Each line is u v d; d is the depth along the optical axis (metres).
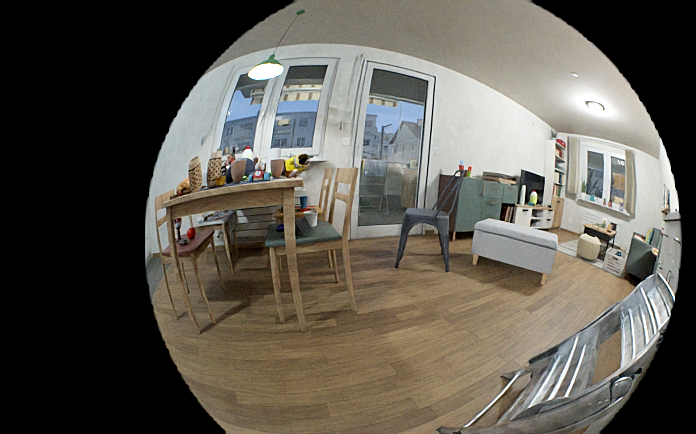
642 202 2.382
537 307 1.387
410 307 1.362
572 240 3.620
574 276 1.934
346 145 2.206
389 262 2.024
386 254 2.209
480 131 3.007
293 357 0.806
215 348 0.625
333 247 1.097
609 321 0.471
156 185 0.769
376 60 1.958
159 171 0.747
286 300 1.236
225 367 0.555
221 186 0.638
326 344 0.947
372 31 1.445
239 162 0.673
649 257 1.368
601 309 1.256
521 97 2.891
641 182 2.300
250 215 1.834
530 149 3.719
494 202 2.888
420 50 1.944
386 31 1.466
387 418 0.596
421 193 2.838
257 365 0.675
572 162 3.897
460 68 2.355
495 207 2.978
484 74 2.396
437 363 0.912
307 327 1.039
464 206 2.690
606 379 0.200
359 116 2.160
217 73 0.849
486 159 3.212
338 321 1.141
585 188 3.793
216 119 1.256
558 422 0.228
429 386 0.773
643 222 2.422
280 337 0.908
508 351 0.977
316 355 0.860
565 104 2.426
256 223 1.884
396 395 0.715
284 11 0.461
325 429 0.486
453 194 2.689
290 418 0.478
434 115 2.570
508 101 3.121
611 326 0.461
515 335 1.103
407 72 2.206
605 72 0.775
